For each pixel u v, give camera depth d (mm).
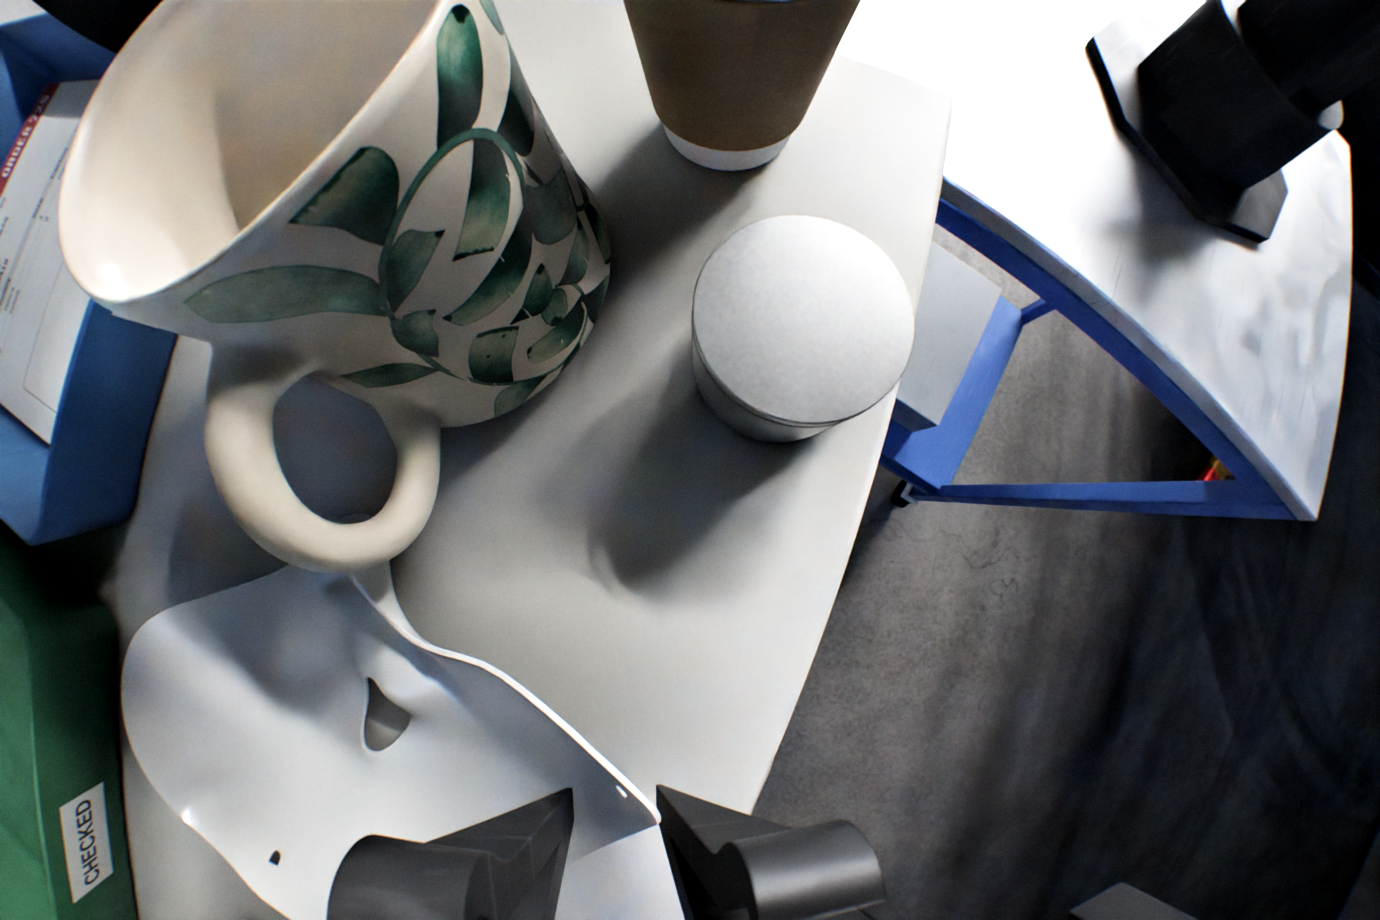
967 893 1005
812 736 1029
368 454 138
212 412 51
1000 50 223
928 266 761
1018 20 226
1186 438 1085
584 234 109
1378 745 1037
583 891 131
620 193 144
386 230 54
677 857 91
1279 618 1061
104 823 111
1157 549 1066
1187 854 1011
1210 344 215
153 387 131
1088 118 222
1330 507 1087
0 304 130
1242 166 195
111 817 115
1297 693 1047
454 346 89
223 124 66
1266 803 1022
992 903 1002
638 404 140
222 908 124
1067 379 1085
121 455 122
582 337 126
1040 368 1085
